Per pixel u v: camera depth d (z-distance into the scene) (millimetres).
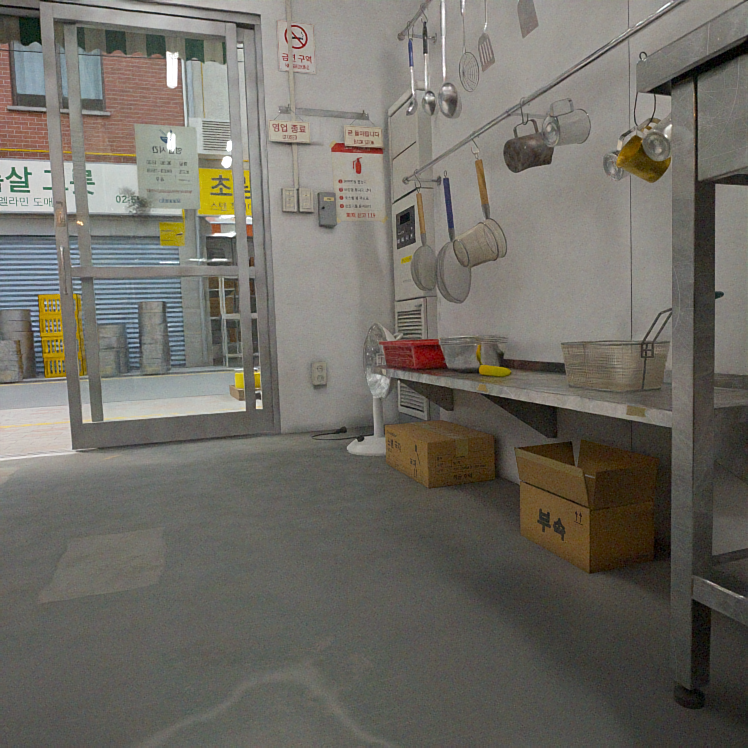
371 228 3306
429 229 2951
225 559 1451
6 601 1254
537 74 1767
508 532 1564
